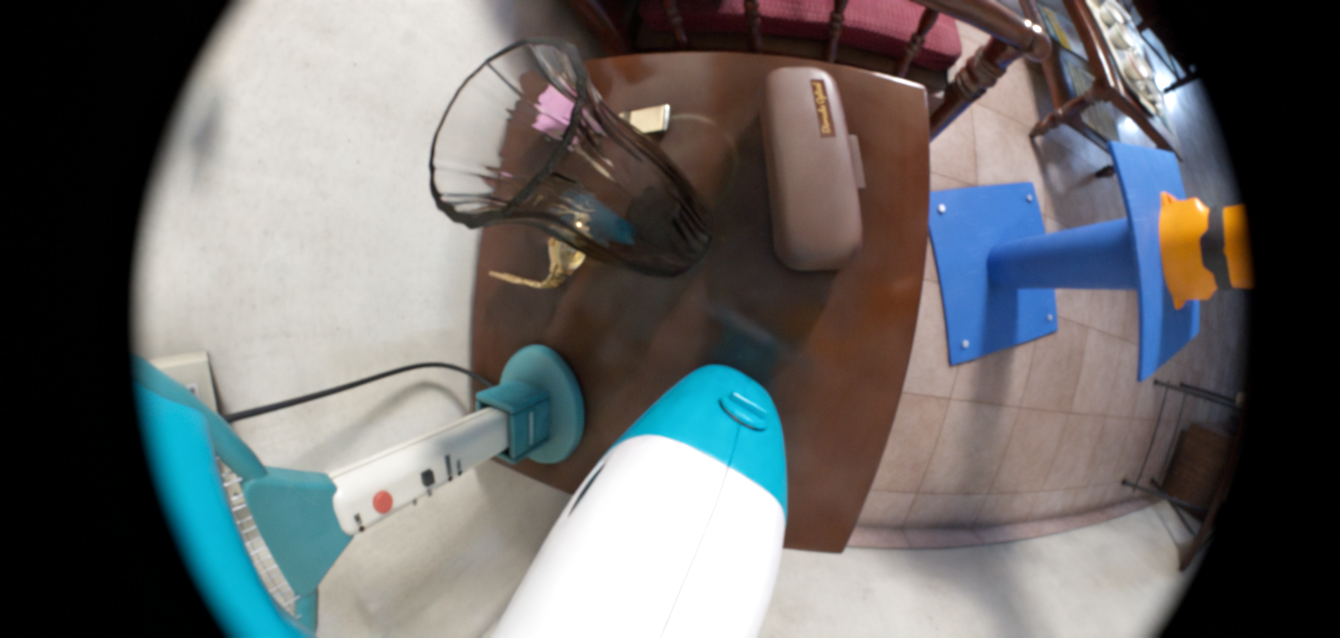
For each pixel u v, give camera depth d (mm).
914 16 316
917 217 239
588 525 83
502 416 245
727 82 260
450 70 232
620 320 297
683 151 274
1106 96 251
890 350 253
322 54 94
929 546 708
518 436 251
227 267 73
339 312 189
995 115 653
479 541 387
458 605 315
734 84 259
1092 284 340
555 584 62
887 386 255
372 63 145
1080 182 583
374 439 230
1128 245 221
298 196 127
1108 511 539
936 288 759
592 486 104
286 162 106
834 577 644
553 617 51
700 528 88
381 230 221
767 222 265
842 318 259
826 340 263
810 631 480
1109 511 535
